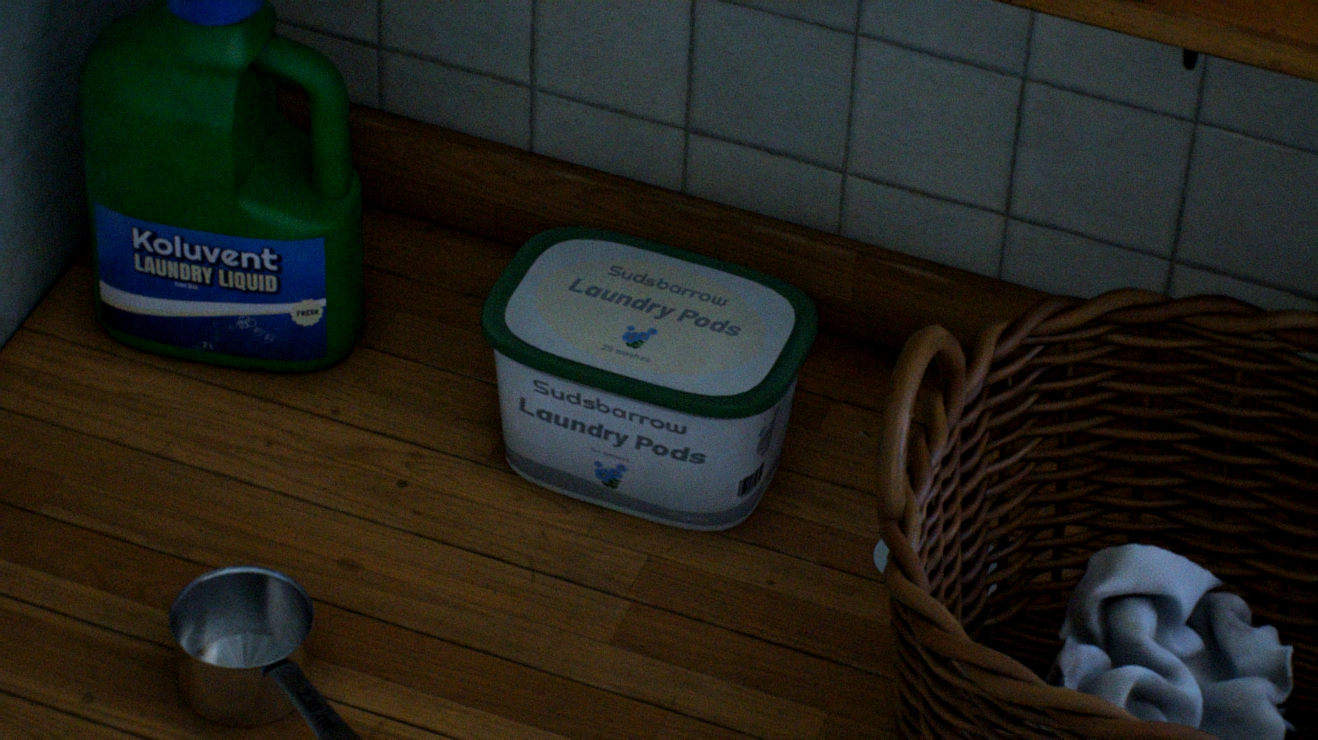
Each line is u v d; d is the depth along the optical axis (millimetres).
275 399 2254
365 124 2356
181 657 2031
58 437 2220
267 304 2231
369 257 2360
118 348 2283
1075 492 2081
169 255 2219
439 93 2333
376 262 2356
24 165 2247
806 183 2267
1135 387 2046
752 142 2263
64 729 2040
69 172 2311
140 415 2237
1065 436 2061
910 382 1884
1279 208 2147
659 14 2229
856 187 2254
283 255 2205
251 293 2226
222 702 2033
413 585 2137
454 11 2287
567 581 2144
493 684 2080
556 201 2336
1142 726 1772
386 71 2338
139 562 2142
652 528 2181
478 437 2235
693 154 2286
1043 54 2143
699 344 2141
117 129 2169
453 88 2326
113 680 2070
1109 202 2190
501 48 2291
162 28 2144
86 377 2262
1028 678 1799
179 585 2129
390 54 2328
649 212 2312
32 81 2226
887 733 2064
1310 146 2113
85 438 2220
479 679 2082
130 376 2264
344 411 2248
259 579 2073
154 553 2148
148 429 2228
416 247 2369
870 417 2263
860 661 2105
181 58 2136
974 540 2047
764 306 2169
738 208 2300
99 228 2231
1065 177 2191
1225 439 2058
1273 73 2092
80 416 2235
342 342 2267
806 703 2079
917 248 2266
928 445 1925
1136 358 2240
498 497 2196
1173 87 2123
